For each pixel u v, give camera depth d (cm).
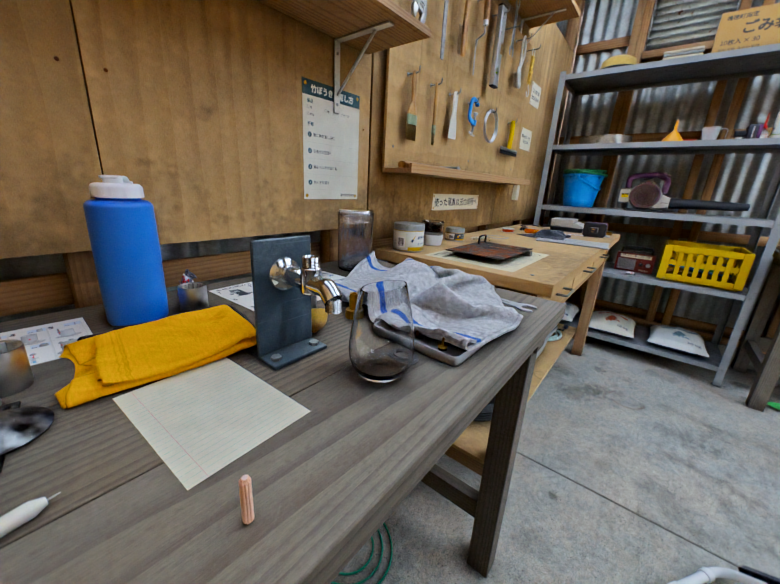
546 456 136.6
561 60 228.4
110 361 39.4
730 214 215.7
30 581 19.9
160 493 25.7
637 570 96.5
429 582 90.9
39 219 53.4
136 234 49.5
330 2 69.8
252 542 22.6
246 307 63.6
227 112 71.5
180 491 26.0
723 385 196.7
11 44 47.4
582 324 218.8
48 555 21.2
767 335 210.2
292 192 88.3
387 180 116.6
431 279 68.4
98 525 23.2
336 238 105.7
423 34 82.2
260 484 26.9
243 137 75.3
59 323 53.0
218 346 43.6
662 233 236.7
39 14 48.8
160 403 35.8
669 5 212.2
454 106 127.9
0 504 24.3
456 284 80.1
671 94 221.7
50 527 22.9
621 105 233.8
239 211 78.4
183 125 65.8
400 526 105.5
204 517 24.1
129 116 59.2
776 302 209.9
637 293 255.3
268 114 78.5
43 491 25.4
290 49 79.1
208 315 52.6
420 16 100.6
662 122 227.0
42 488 25.7
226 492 26.1
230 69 70.1
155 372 38.6
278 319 45.9
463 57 130.6
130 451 29.5
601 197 251.5
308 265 39.9
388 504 27.7
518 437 82.4
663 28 217.9
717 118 211.5
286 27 77.2
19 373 36.2
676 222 227.2
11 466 27.4
